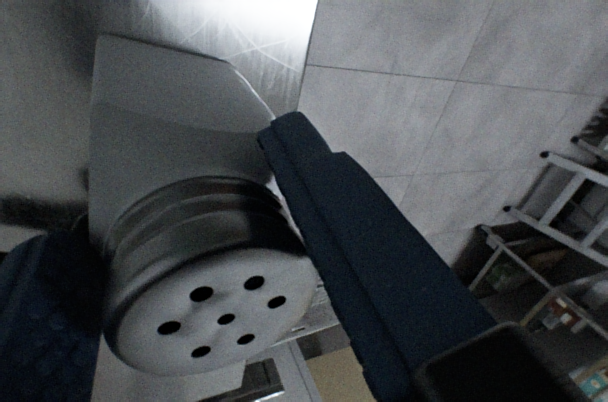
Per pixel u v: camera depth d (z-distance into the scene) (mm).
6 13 96
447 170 1715
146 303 53
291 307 70
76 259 71
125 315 52
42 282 61
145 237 57
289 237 60
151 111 71
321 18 1005
